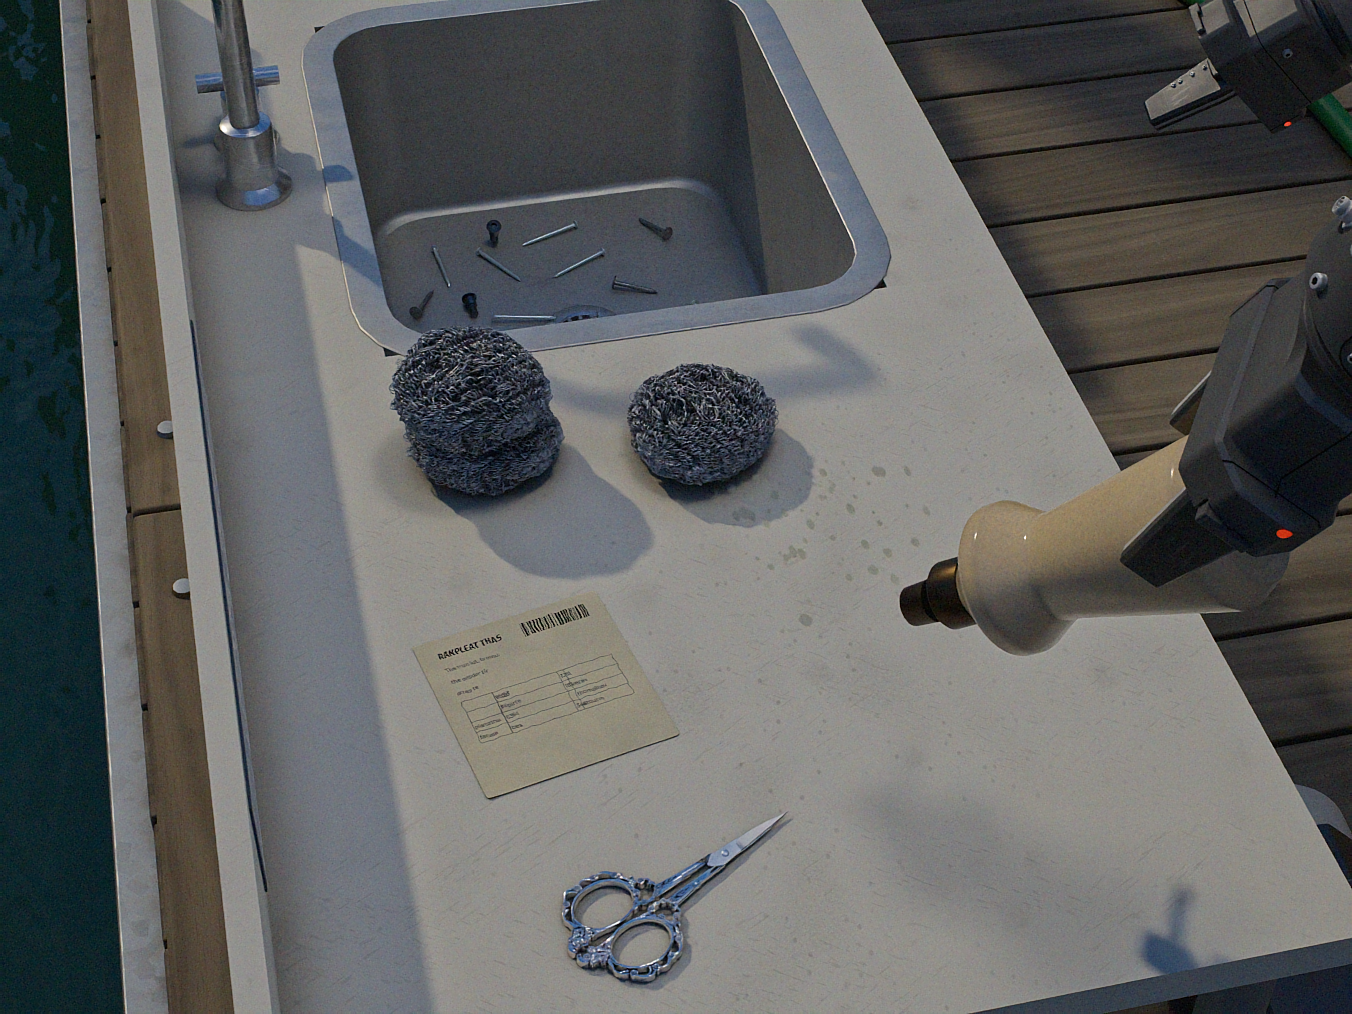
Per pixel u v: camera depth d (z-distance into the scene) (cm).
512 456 119.4
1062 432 125.0
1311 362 78.0
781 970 98.9
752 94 156.2
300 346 129.7
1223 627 235.2
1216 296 275.7
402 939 99.9
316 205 139.6
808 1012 97.4
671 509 120.2
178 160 142.9
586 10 157.7
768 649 112.9
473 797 105.8
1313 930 100.8
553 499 120.6
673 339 130.5
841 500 120.8
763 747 108.2
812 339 130.7
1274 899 102.0
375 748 107.9
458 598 115.2
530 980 98.4
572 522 119.3
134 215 263.5
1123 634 113.9
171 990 186.7
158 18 154.1
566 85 161.1
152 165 127.1
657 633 113.6
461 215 164.7
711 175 166.7
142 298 252.3
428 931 100.2
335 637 113.1
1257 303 84.9
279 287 133.6
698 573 116.7
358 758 107.4
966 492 121.4
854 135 145.8
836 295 133.4
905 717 109.7
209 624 101.4
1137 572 86.8
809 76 150.8
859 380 128.0
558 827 104.6
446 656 112.2
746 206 160.5
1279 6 141.4
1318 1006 178.9
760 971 98.9
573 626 113.8
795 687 111.0
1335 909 101.7
